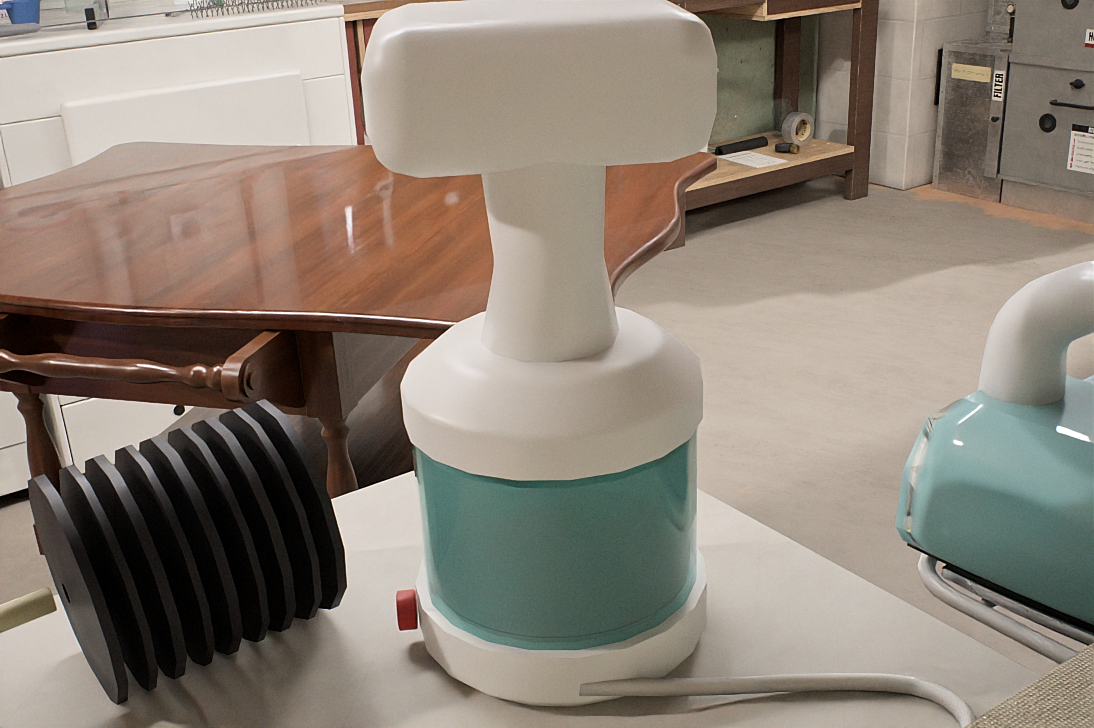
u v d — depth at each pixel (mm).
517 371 407
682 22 376
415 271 1304
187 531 449
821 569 516
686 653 452
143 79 2315
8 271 1369
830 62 4538
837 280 3525
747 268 3661
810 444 2554
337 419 1262
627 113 378
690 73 377
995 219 4037
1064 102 3882
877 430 2602
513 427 394
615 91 375
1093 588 483
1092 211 3931
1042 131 3975
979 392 543
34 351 1335
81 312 1252
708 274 3623
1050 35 3860
